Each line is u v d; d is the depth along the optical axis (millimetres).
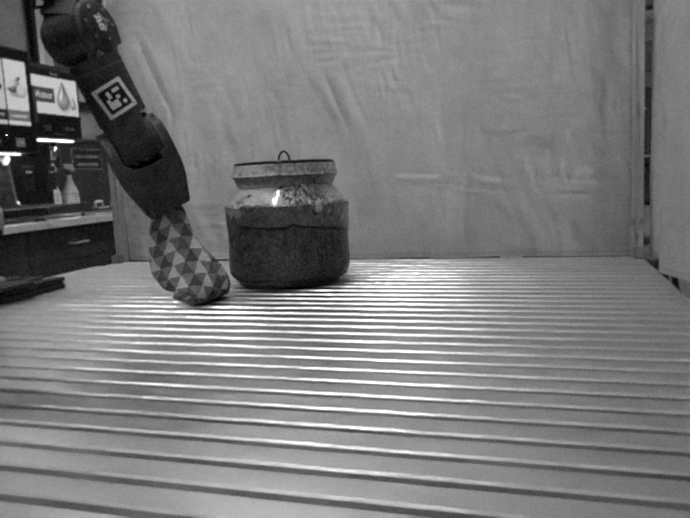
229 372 571
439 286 942
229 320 784
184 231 900
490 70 1188
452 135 1210
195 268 890
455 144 1211
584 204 1161
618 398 460
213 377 568
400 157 1258
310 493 345
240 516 325
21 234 2703
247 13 1306
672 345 584
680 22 857
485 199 1220
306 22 1282
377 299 873
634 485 336
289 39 1287
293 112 1305
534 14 1151
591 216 1162
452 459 383
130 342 702
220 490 360
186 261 891
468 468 364
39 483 373
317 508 329
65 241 2954
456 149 1211
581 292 844
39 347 700
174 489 357
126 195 1463
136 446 419
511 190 1207
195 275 886
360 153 1270
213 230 1403
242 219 965
